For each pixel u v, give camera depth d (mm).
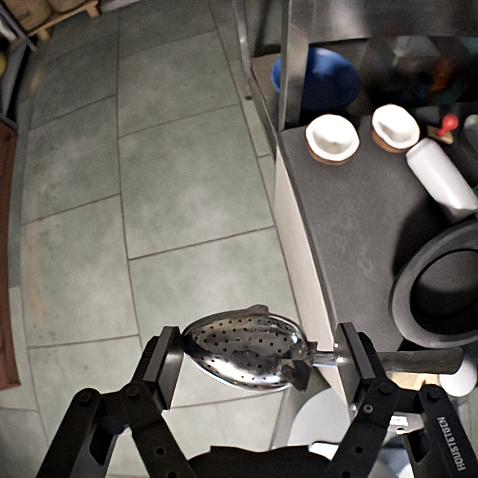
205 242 1023
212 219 1041
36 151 1238
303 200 482
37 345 982
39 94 1359
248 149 1099
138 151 1154
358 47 940
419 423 81
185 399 885
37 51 1501
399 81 746
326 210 472
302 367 112
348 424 560
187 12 1390
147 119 1196
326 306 457
